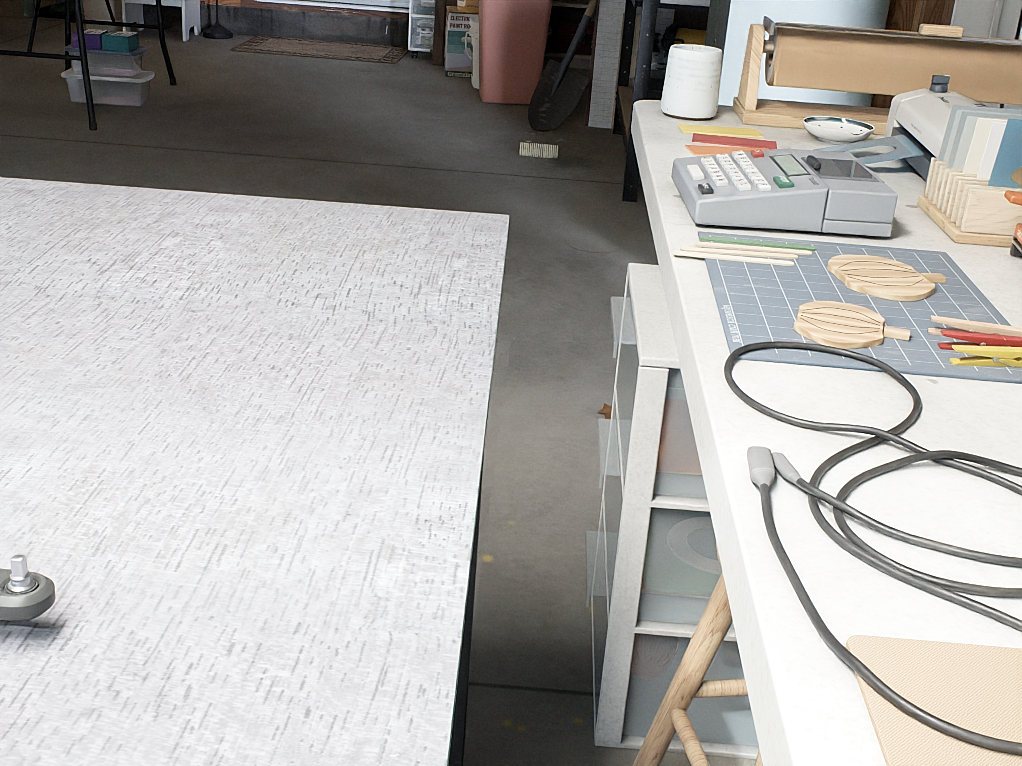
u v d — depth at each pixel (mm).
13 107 4971
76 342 901
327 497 714
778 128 1784
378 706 544
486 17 5579
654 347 1438
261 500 705
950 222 1304
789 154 1383
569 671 1773
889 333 985
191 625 590
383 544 670
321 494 717
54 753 502
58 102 5119
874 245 1246
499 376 2756
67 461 733
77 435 765
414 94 5830
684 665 1426
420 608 616
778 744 543
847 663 569
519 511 2195
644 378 1417
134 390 831
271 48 6755
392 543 672
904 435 822
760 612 614
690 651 1415
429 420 819
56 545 647
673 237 1223
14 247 1091
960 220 1284
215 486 717
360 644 585
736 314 1014
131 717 526
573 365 2845
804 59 1774
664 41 5082
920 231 1308
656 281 1667
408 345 940
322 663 570
